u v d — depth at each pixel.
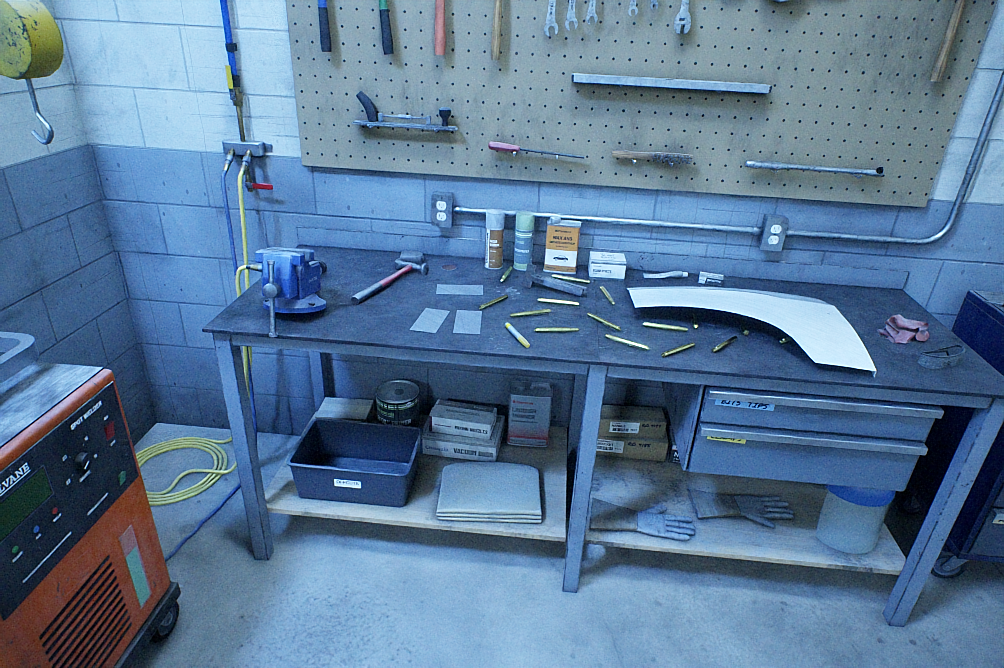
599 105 2.078
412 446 2.369
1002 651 2.021
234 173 2.318
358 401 2.621
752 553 2.085
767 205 2.201
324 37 2.010
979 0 1.856
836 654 1.984
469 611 2.063
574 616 2.064
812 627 2.068
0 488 1.219
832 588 2.214
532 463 2.443
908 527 2.499
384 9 1.962
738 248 2.278
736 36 1.954
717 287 2.138
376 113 2.152
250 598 2.069
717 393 1.733
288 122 2.218
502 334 1.831
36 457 1.302
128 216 2.432
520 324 1.894
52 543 1.365
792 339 1.867
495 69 2.057
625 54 2.004
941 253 2.223
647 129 2.099
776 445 1.822
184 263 2.502
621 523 2.144
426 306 1.975
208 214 2.399
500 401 2.662
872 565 2.063
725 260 2.288
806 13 1.910
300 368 2.676
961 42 1.908
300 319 1.857
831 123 2.041
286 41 2.099
